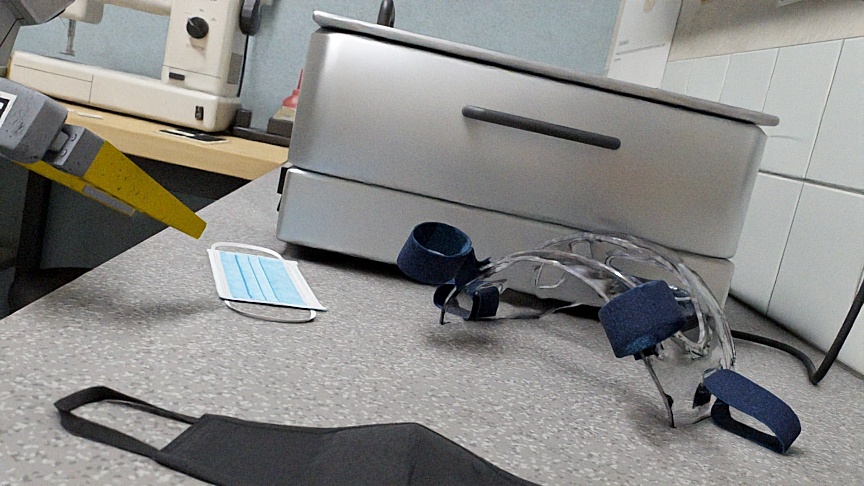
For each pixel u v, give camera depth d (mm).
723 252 703
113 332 433
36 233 1879
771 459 464
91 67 1583
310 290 602
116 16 1875
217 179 1418
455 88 670
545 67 672
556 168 684
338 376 442
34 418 322
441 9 1900
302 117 678
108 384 368
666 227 696
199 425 341
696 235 698
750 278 971
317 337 500
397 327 560
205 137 1470
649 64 1568
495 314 632
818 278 824
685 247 700
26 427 314
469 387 471
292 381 421
